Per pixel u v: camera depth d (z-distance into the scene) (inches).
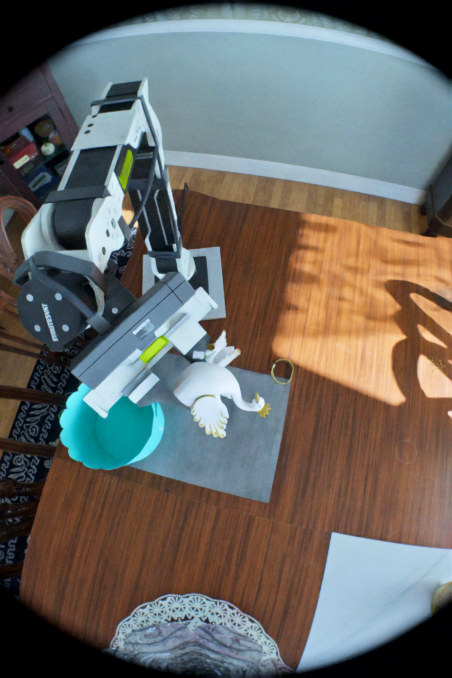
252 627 20.76
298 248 32.18
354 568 21.88
